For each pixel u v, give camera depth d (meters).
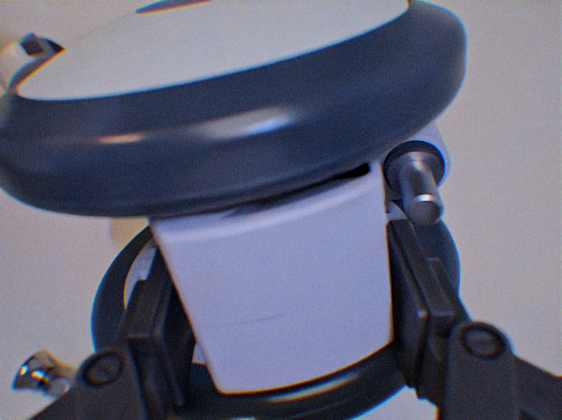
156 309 0.105
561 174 0.438
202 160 0.081
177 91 0.086
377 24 0.103
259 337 0.107
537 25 0.491
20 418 0.343
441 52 0.098
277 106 0.081
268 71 0.087
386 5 0.114
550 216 0.423
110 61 0.101
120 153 0.082
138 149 0.081
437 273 0.119
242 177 0.084
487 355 0.091
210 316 0.103
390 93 0.088
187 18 0.107
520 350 0.384
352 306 0.109
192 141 0.080
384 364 0.125
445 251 0.160
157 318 0.104
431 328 0.099
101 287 0.180
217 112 0.081
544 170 0.438
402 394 0.367
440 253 0.159
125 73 0.095
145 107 0.085
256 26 0.099
